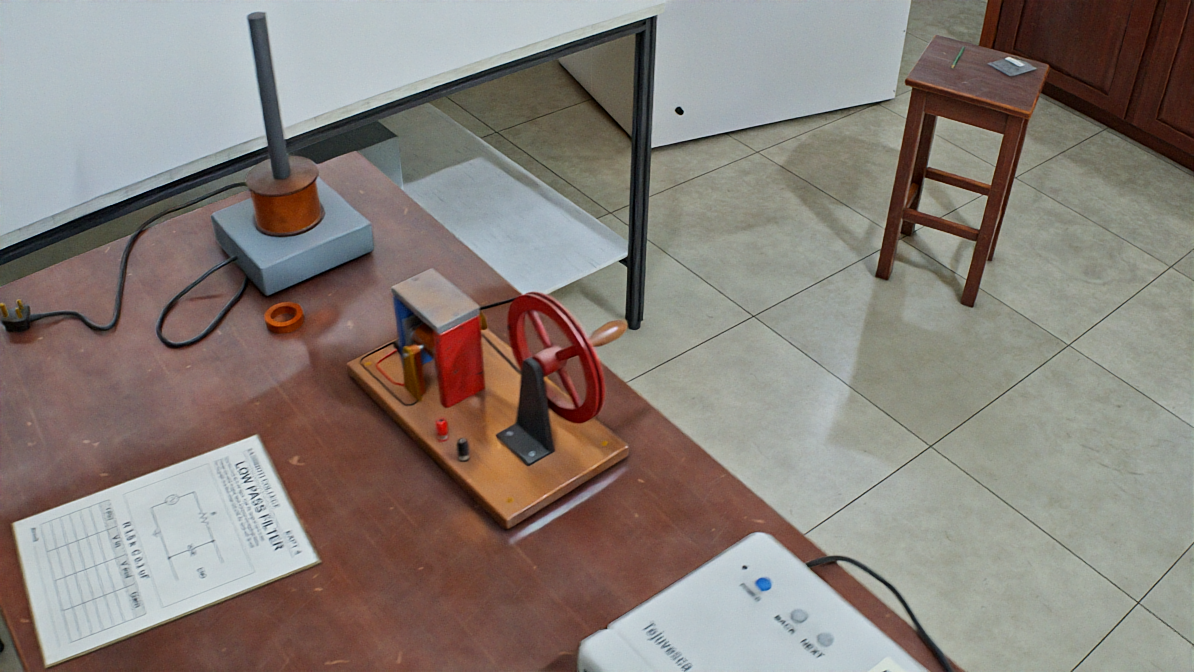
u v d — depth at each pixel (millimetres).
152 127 1644
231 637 1016
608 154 3464
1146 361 2716
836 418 2549
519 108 3696
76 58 1501
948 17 4419
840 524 2297
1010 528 2282
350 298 1432
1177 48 3306
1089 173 3456
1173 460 2435
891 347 2751
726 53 3366
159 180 1707
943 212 3243
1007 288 2952
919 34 4265
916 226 3180
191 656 996
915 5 4504
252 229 1457
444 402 1233
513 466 1173
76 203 1621
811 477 2403
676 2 3177
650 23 2268
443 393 1224
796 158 3467
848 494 2364
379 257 1503
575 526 1139
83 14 1473
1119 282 2985
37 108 1499
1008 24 3822
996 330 2809
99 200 1652
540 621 1044
